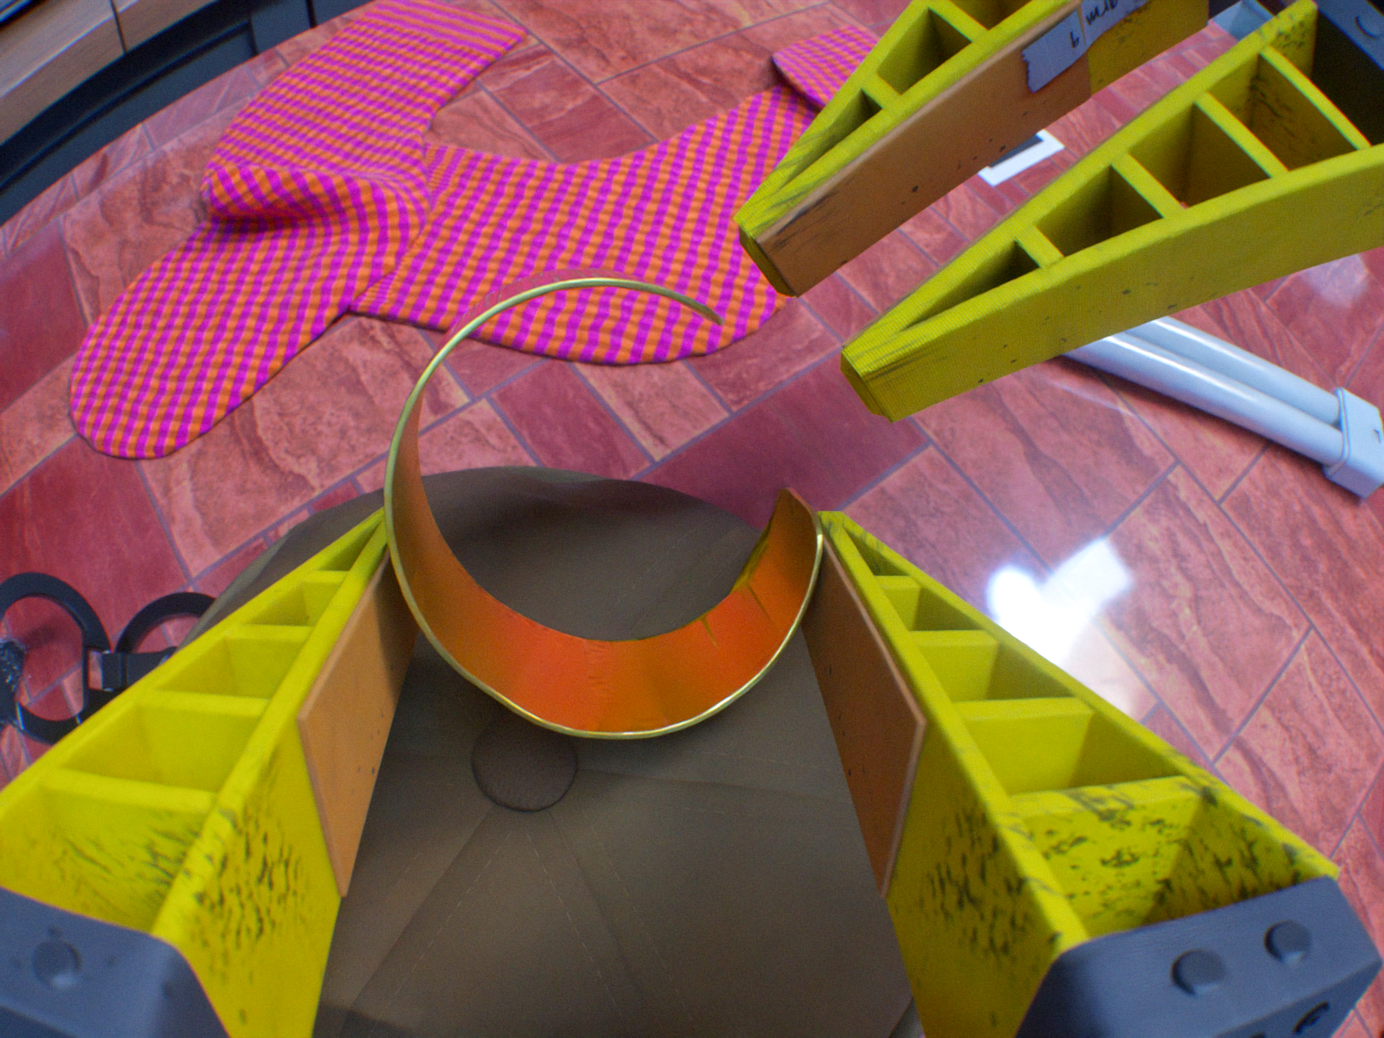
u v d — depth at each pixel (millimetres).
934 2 110
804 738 171
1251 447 354
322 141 372
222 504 300
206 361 319
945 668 103
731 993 154
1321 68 97
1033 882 64
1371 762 297
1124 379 361
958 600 112
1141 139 96
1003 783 91
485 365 333
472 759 152
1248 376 351
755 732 167
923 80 108
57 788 65
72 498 294
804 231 118
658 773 160
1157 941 57
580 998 146
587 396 331
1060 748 90
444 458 316
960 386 119
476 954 145
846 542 129
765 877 160
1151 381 348
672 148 383
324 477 308
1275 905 58
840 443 333
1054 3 102
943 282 104
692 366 341
